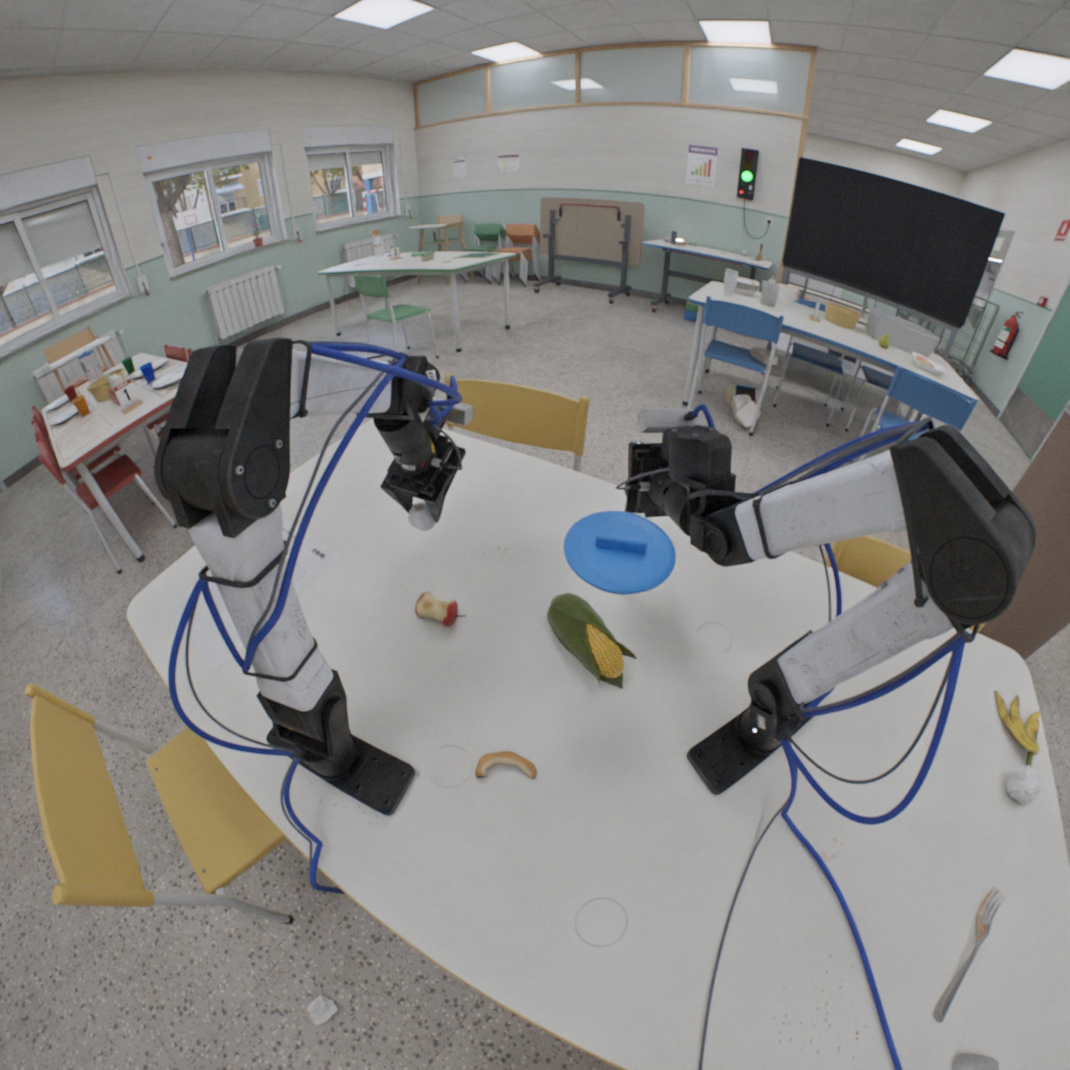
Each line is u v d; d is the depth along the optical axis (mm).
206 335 3456
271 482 272
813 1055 196
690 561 702
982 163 2822
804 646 351
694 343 2106
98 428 1283
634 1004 266
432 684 554
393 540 754
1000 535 158
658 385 2569
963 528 175
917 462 196
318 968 610
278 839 570
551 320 3590
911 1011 198
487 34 2478
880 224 1688
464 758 480
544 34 2495
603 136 3373
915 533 209
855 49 1708
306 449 2119
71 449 1175
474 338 3249
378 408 432
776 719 389
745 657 563
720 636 592
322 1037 497
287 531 777
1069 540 714
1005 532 162
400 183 4521
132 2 997
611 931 326
